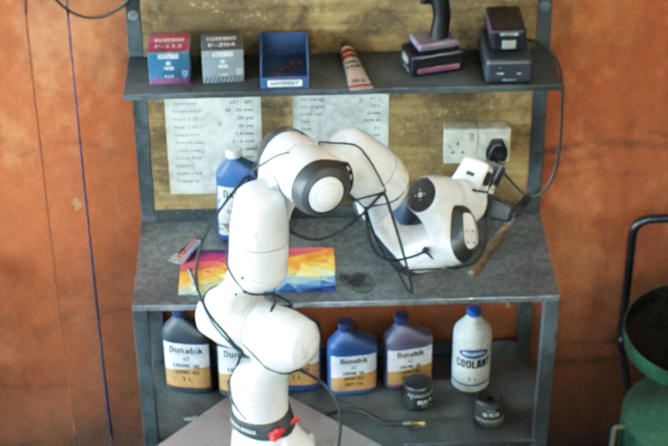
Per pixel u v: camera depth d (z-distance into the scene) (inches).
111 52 143.22
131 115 146.47
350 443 133.43
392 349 151.56
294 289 140.84
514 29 134.43
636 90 144.88
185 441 134.25
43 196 150.89
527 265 142.84
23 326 158.58
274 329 122.07
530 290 139.70
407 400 150.99
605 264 154.58
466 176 131.96
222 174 143.83
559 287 155.96
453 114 144.74
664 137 147.36
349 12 139.66
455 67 137.64
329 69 138.94
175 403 153.36
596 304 157.00
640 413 145.78
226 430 135.29
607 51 142.89
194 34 140.81
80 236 153.15
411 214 145.80
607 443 166.11
